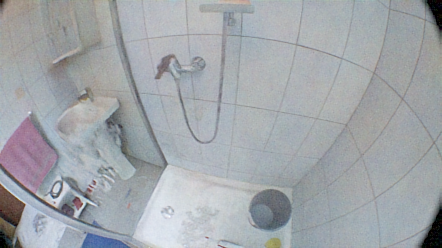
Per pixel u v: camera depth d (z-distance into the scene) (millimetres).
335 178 517
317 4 276
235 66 515
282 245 682
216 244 759
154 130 941
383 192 195
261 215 909
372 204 225
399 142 178
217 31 442
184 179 1174
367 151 339
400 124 182
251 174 1001
